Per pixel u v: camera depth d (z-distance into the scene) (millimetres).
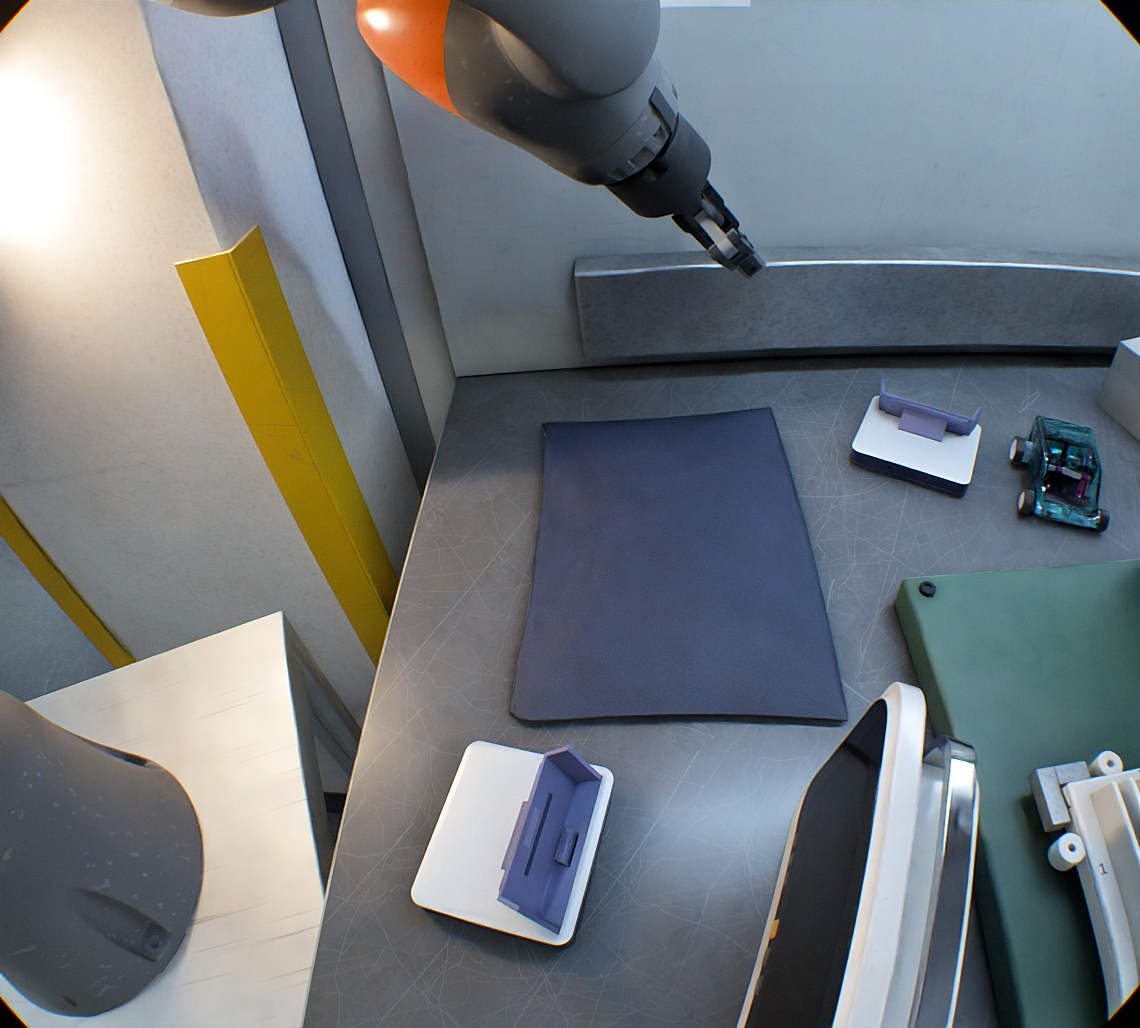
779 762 403
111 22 344
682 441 615
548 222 631
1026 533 505
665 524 534
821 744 407
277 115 534
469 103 343
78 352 538
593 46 297
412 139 575
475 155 586
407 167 594
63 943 351
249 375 549
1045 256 591
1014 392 640
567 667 456
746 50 507
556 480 594
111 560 745
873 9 467
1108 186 540
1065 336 627
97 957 369
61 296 496
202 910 444
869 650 451
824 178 582
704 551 511
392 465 825
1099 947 247
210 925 435
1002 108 509
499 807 384
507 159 588
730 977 315
